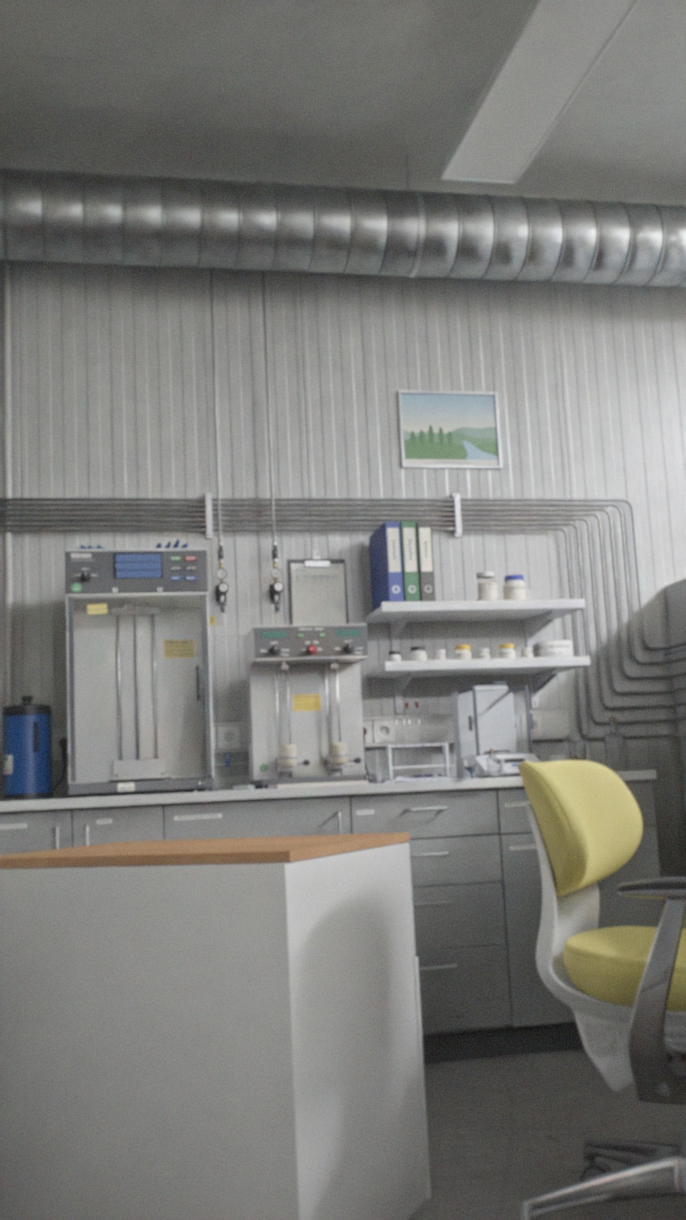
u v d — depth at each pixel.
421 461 4.899
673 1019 2.200
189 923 2.226
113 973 2.279
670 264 4.822
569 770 2.619
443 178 4.494
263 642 4.172
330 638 4.222
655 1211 2.483
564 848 2.264
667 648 4.937
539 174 4.974
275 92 4.299
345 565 4.764
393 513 4.809
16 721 3.955
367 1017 2.421
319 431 4.837
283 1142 2.102
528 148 4.317
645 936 2.531
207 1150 2.159
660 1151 2.389
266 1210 2.101
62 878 2.349
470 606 4.523
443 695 4.770
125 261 4.487
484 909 3.938
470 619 4.790
